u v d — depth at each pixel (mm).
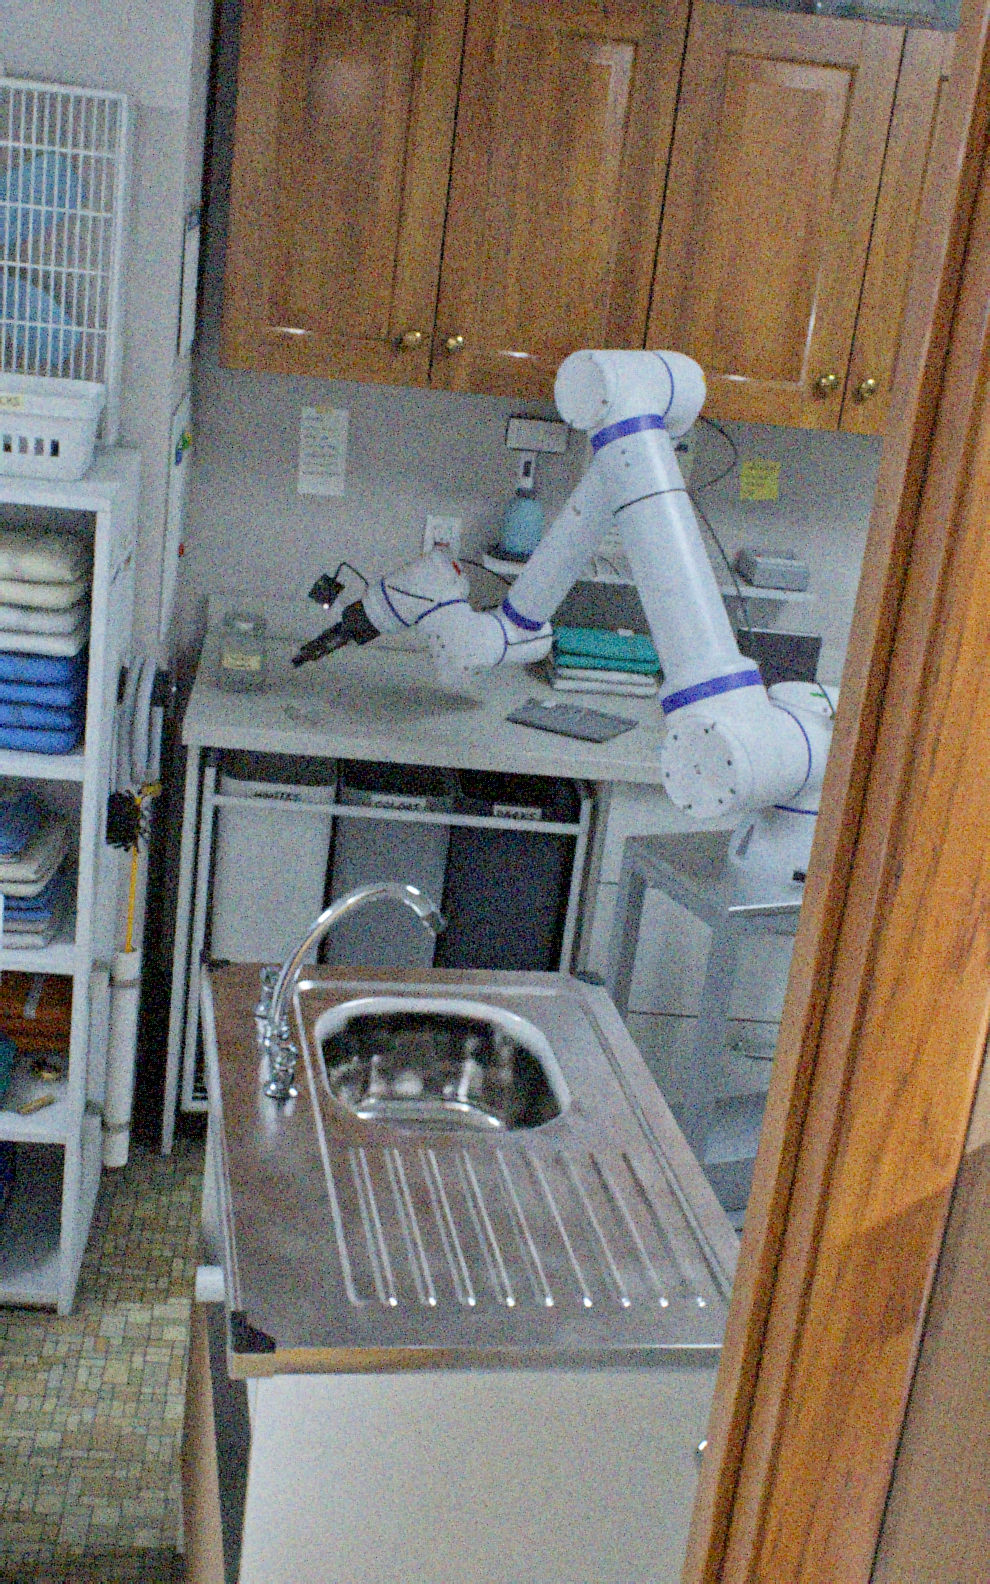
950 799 903
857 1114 959
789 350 3542
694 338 3528
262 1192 1906
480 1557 1784
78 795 3318
